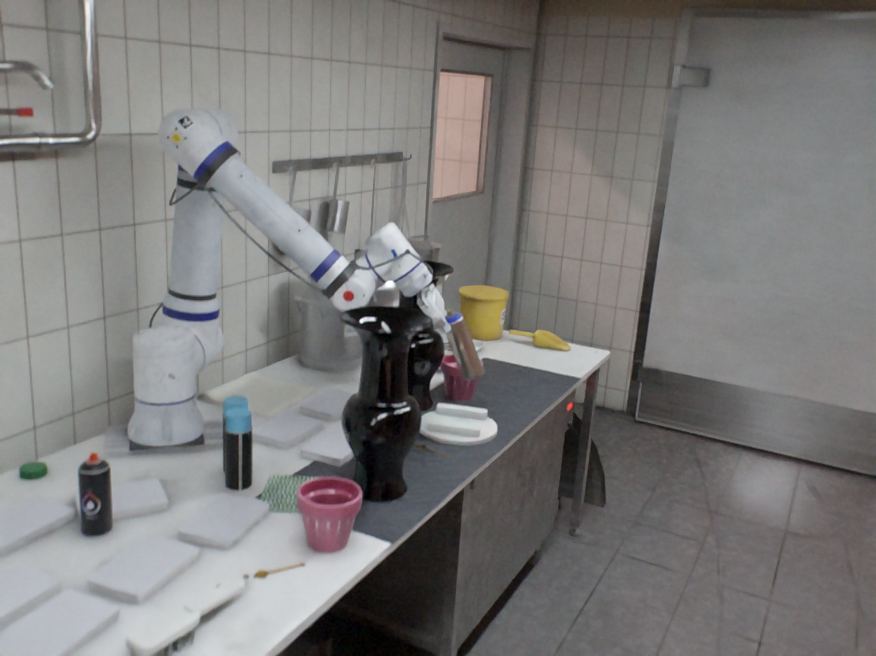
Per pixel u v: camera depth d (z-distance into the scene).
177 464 2.191
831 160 4.152
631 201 4.741
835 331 4.313
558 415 3.121
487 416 2.644
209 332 2.381
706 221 4.485
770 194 4.312
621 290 4.881
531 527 3.070
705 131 4.389
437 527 2.501
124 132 2.297
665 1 4.432
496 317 3.424
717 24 4.254
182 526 1.897
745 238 4.413
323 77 3.051
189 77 2.471
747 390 4.580
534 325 5.185
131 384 2.487
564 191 4.908
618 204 4.779
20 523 1.833
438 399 2.760
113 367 2.413
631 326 4.901
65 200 2.169
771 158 4.273
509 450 2.620
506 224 5.036
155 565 1.706
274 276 3.004
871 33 3.964
